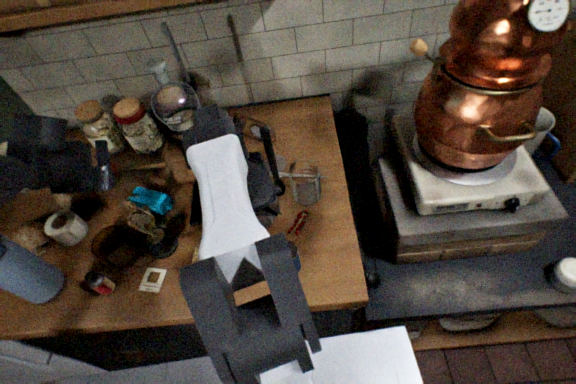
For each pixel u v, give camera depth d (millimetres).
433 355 1385
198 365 657
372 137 908
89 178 673
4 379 1341
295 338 297
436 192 711
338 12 869
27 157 540
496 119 597
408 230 733
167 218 865
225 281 303
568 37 583
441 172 733
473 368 1342
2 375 1284
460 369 1345
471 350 1380
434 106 649
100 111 941
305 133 987
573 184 942
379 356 630
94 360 1086
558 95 926
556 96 934
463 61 588
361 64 990
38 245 832
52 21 631
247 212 325
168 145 1026
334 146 944
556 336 1253
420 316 788
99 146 691
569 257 825
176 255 799
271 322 300
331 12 868
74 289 778
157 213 864
